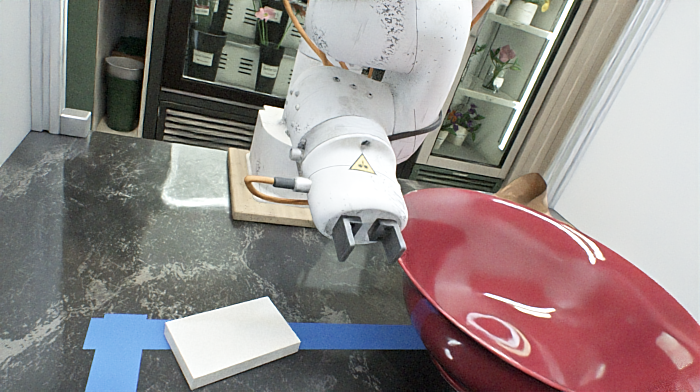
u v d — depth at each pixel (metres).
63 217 0.441
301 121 0.360
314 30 0.332
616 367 0.405
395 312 0.462
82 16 1.717
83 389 0.298
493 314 0.474
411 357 0.412
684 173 0.659
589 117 0.788
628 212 0.732
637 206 0.719
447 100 2.262
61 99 0.573
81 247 0.412
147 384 0.315
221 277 0.432
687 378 0.336
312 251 0.514
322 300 0.445
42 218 0.431
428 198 0.469
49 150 0.538
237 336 0.359
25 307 0.340
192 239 0.469
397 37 0.321
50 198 0.461
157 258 0.429
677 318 0.398
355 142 0.334
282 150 0.540
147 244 0.442
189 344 0.339
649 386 0.356
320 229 0.319
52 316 0.340
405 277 0.375
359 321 0.434
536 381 0.285
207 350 0.339
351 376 0.373
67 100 1.849
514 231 0.504
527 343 0.449
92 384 0.303
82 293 0.367
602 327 0.442
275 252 0.492
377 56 0.333
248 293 0.423
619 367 0.403
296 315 0.416
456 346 0.324
